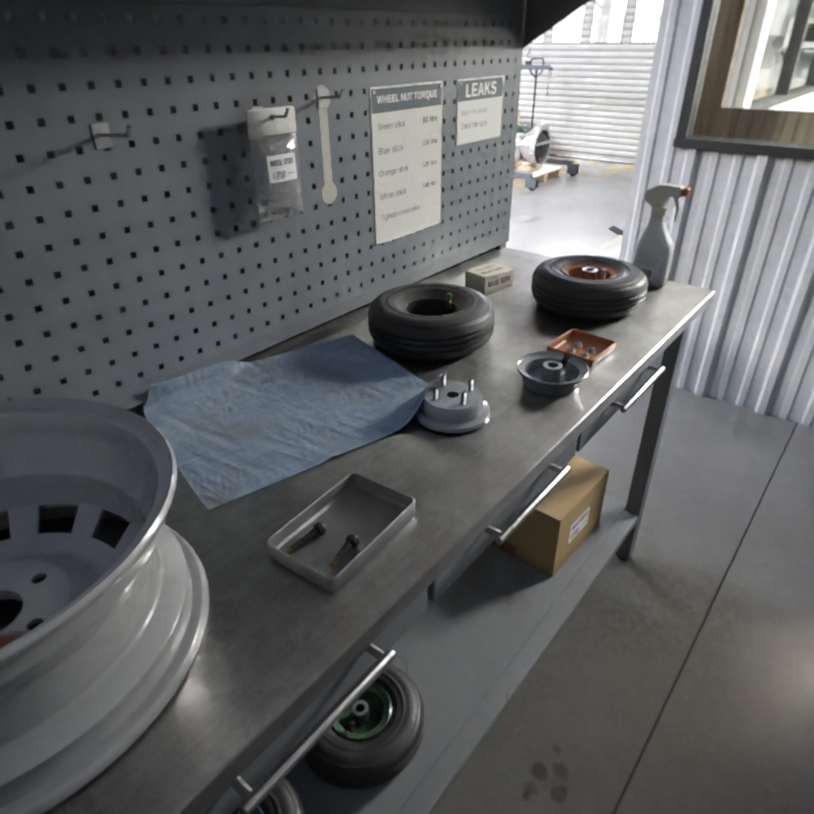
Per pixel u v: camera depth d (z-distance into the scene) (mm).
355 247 1301
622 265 1418
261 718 566
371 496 834
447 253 1578
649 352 1213
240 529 784
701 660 1642
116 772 525
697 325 2729
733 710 1520
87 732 518
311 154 1129
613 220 5544
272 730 569
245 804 576
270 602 682
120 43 818
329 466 898
